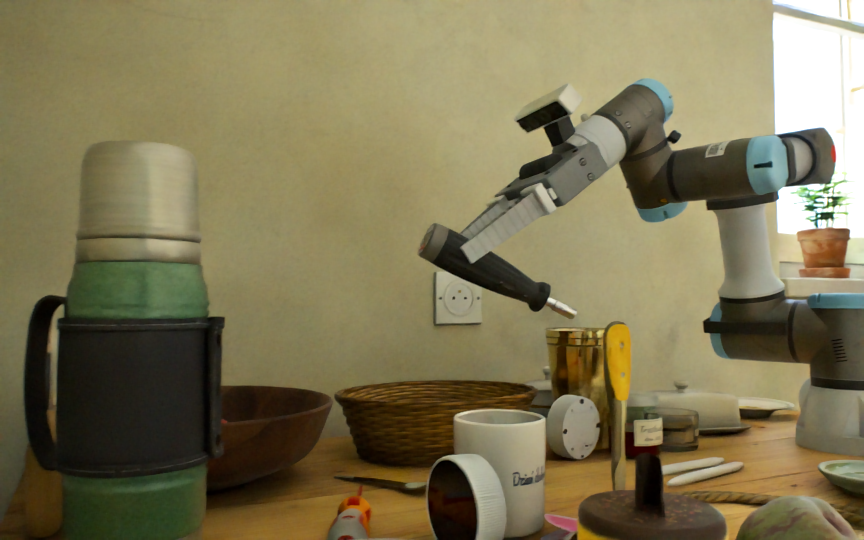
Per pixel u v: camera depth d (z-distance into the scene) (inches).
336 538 20.78
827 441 35.99
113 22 36.87
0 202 34.40
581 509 16.58
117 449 19.19
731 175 30.46
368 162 42.62
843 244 59.52
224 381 38.56
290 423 27.08
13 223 34.60
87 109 36.19
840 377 36.31
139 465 19.32
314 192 41.12
